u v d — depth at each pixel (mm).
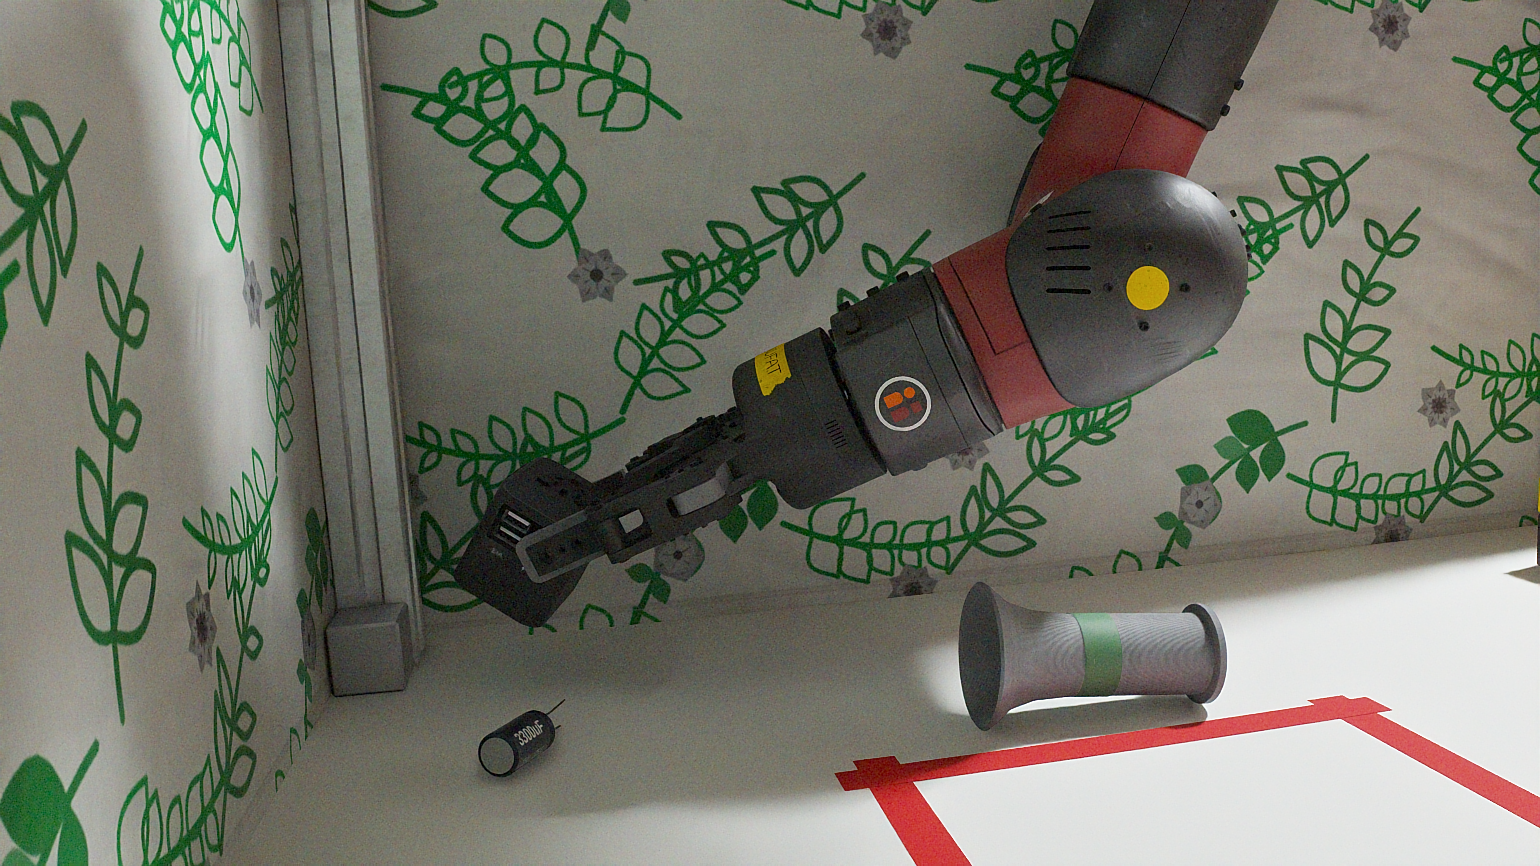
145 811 334
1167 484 737
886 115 682
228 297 467
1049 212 515
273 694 486
